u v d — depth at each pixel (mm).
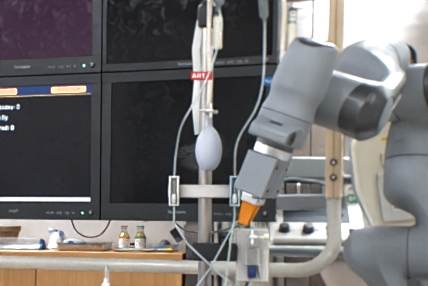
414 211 1823
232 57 2137
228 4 2146
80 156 2256
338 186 2019
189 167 2166
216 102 2149
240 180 1447
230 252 1658
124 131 2221
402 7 3401
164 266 2068
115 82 2229
